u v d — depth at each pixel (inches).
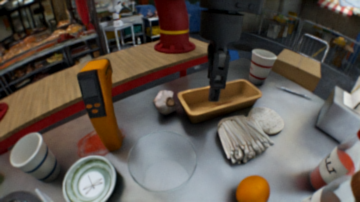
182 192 8.55
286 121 13.04
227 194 8.37
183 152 10.77
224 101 15.07
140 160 10.20
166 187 8.78
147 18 123.99
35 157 6.66
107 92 8.85
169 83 17.87
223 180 9.09
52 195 7.53
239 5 7.19
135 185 8.80
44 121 14.13
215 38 8.80
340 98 10.31
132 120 13.19
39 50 81.46
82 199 7.38
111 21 102.12
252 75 17.67
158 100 12.66
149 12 137.86
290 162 9.72
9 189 6.91
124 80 18.82
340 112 9.78
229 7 7.31
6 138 11.24
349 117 9.14
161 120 13.22
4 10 126.59
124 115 13.67
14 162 6.19
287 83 18.65
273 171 9.31
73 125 12.55
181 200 8.17
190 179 9.20
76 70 21.51
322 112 12.36
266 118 12.79
